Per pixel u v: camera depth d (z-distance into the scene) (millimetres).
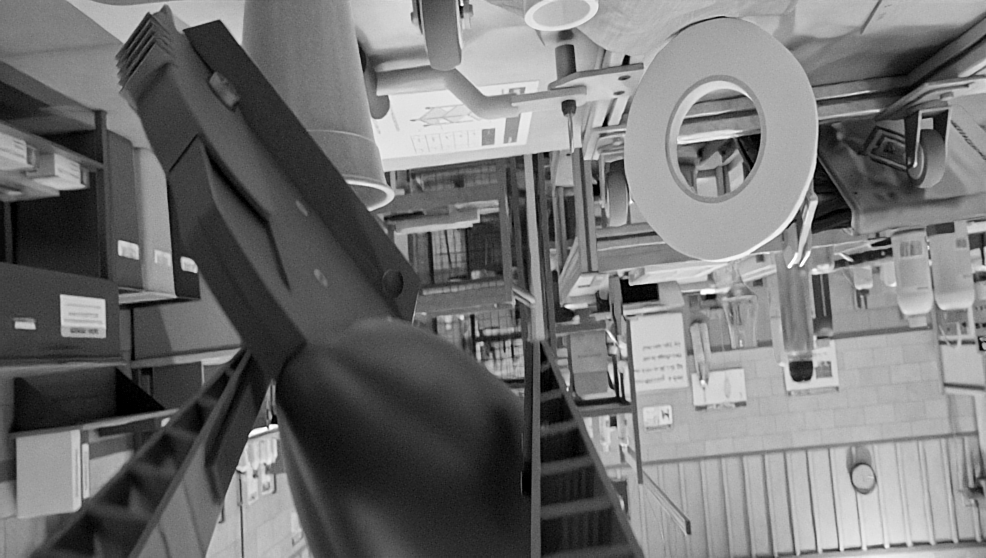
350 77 496
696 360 10444
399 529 154
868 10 657
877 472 10362
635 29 518
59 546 132
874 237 1592
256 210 198
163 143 194
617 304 1870
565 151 2261
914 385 10411
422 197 3016
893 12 669
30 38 2762
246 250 168
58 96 3293
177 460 156
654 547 10455
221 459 154
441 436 160
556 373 162
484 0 549
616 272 1883
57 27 2699
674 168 643
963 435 10341
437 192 3014
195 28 237
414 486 155
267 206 196
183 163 190
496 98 632
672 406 10538
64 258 3687
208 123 199
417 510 155
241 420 164
